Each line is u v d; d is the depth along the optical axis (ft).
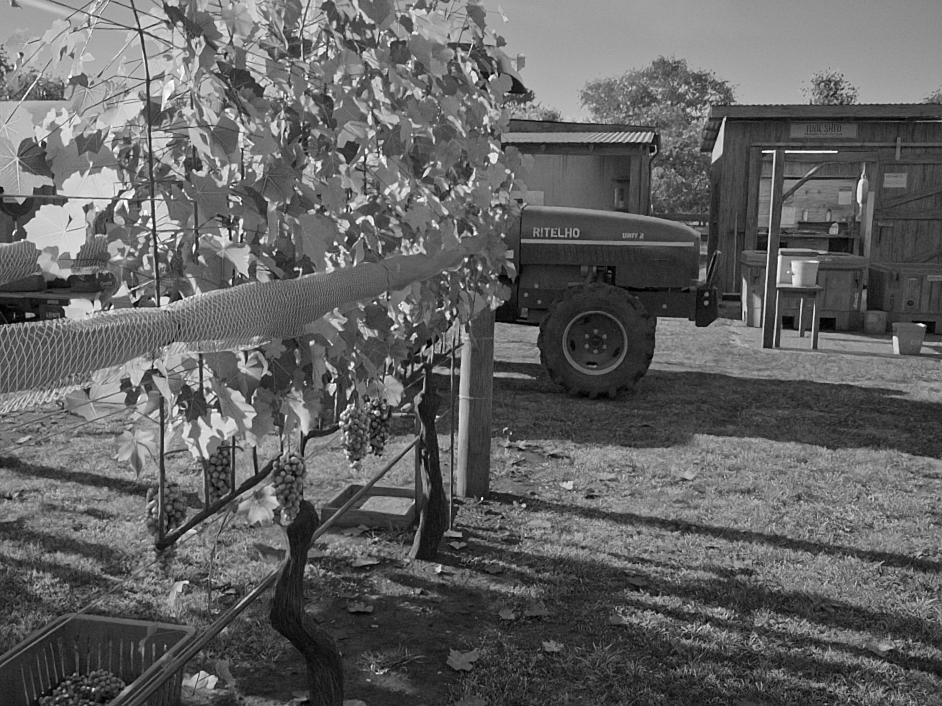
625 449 16.472
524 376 23.344
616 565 11.152
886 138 42.518
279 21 5.521
